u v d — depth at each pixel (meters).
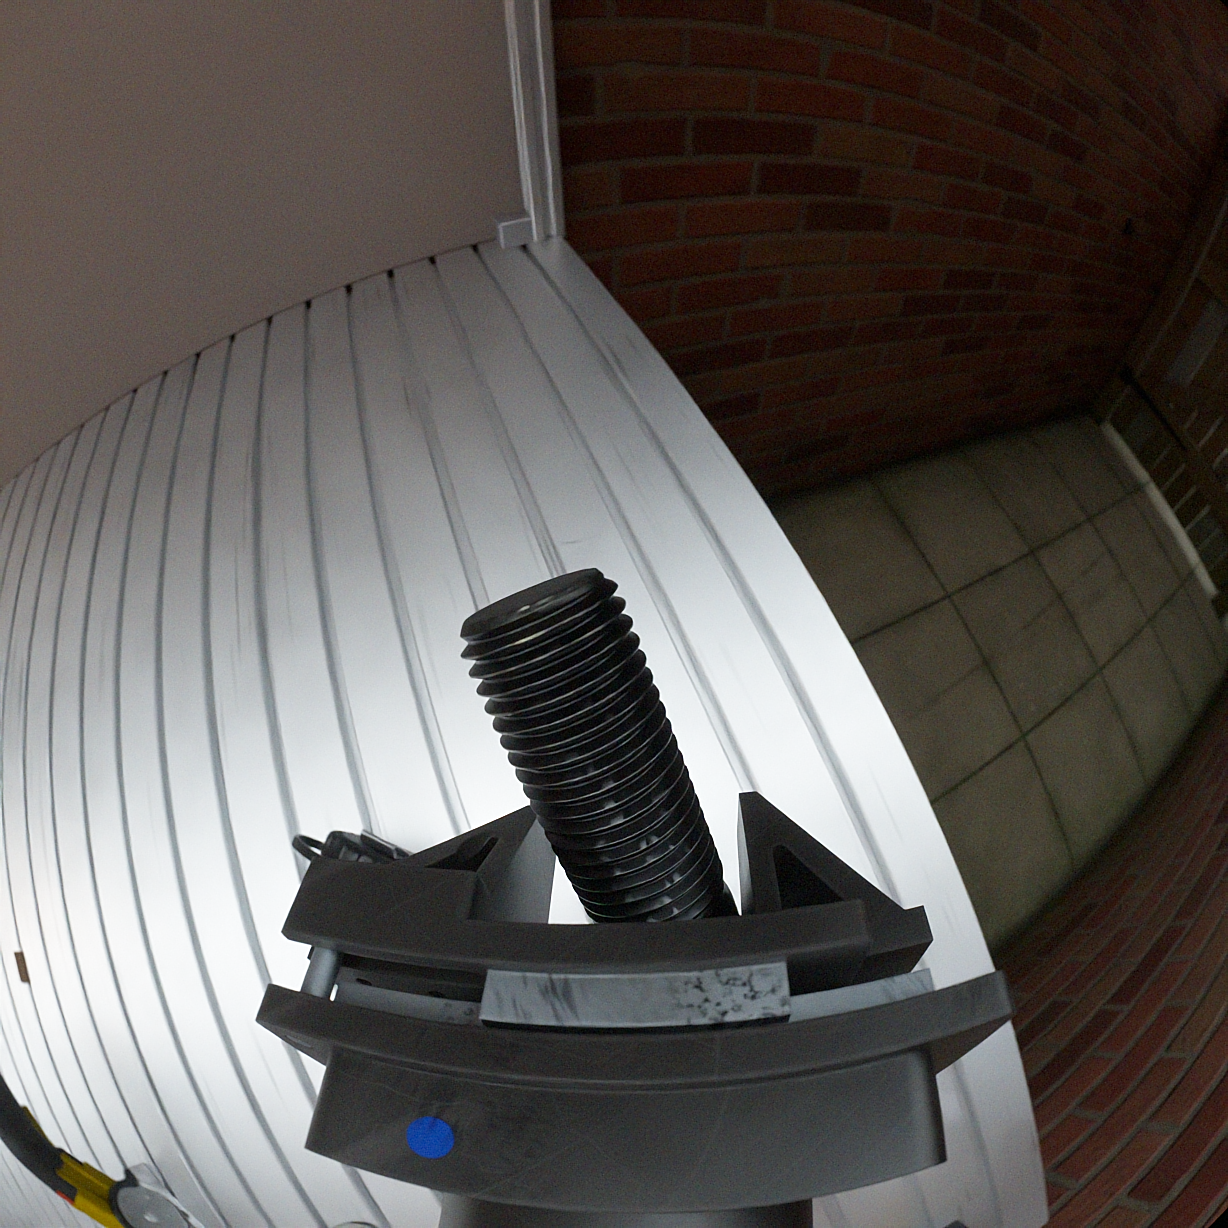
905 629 1.347
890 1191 0.175
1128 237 0.848
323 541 0.407
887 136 0.606
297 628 0.374
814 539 1.476
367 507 0.419
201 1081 0.216
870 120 0.576
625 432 0.444
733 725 0.337
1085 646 1.293
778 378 1.097
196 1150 0.181
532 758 0.099
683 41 0.438
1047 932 0.851
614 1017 0.059
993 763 1.169
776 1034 0.051
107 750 0.328
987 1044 0.222
